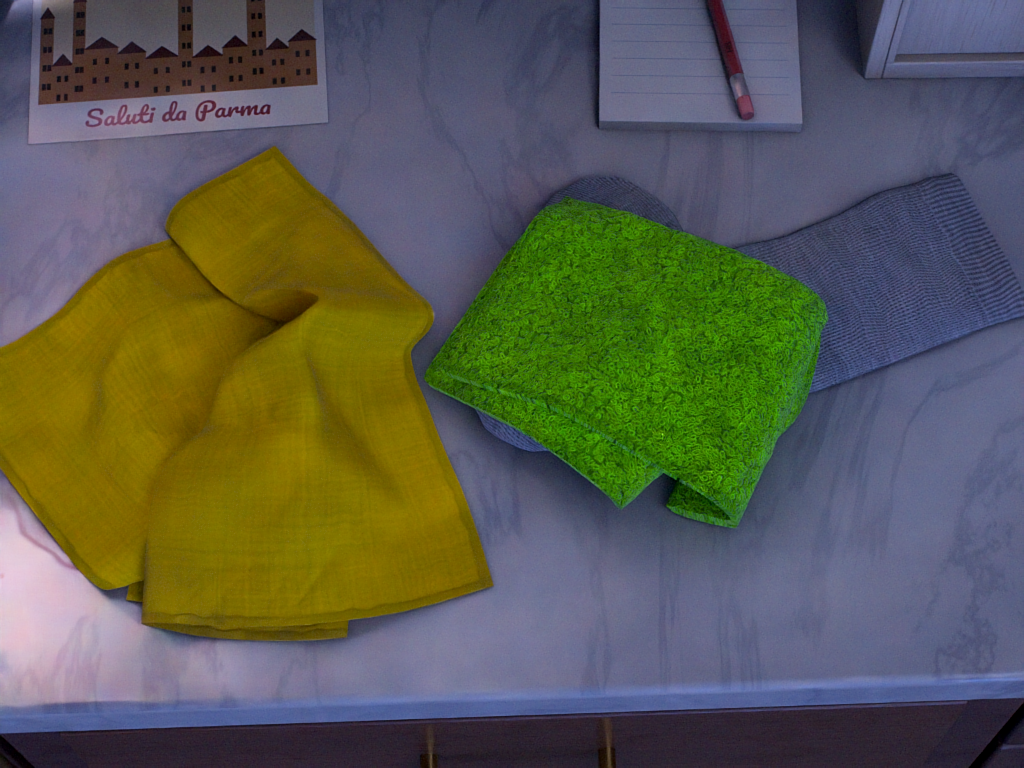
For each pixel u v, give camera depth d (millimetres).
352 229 802
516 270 766
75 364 780
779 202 817
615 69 838
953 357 784
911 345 780
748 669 726
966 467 762
